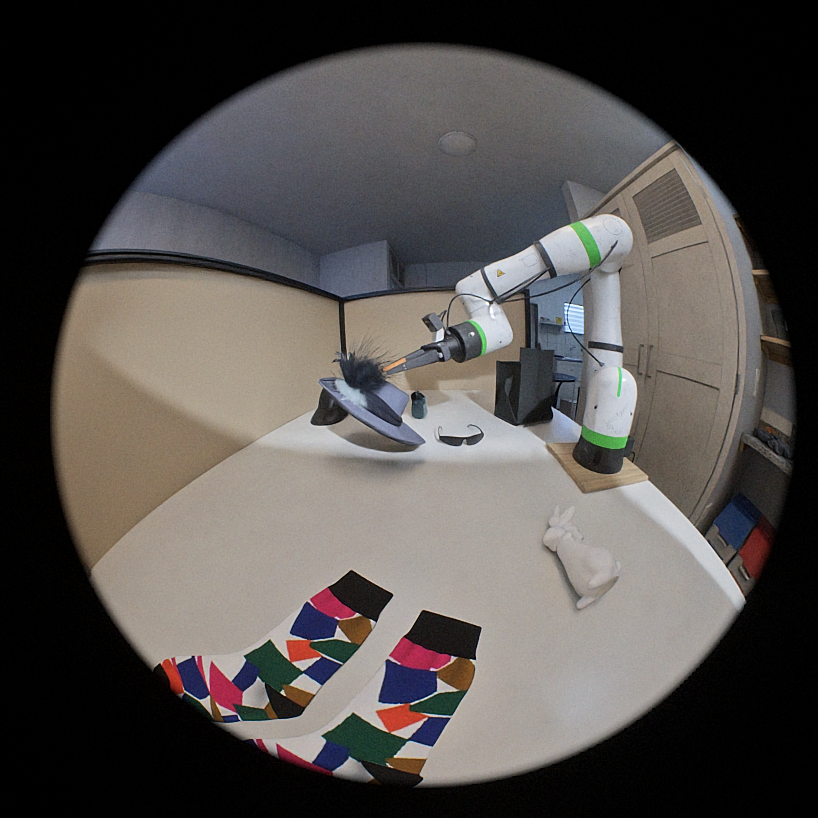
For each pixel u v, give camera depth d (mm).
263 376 716
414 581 229
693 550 100
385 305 1292
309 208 1243
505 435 678
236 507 324
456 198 1376
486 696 68
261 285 610
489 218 1702
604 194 675
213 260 329
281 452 593
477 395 1248
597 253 279
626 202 363
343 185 1036
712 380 263
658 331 550
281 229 1435
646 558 156
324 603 178
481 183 1094
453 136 535
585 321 1255
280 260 1710
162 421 278
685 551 112
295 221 1385
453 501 391
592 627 107
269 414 761
